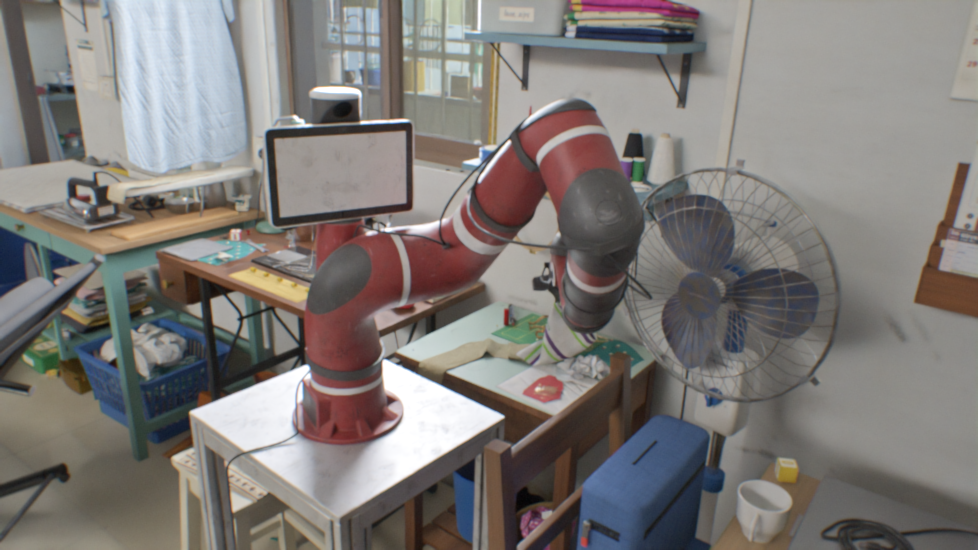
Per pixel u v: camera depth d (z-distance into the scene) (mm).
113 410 2696
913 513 1146
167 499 2301
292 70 2423
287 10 2355
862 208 1439
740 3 1464
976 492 1451
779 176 1518
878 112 1379
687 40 1516
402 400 1456
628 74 1660
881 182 1407
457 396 1478
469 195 1118
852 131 1414
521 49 1813
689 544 1232
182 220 2424
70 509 2243
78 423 2689
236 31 2470
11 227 2621
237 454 1303
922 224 1383
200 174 2426
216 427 1343
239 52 2490
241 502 1608
